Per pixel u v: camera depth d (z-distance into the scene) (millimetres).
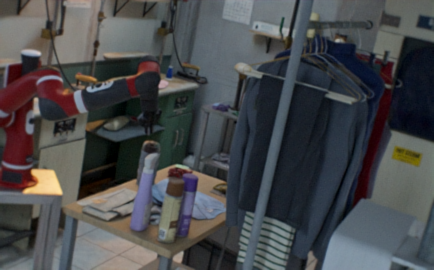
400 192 4003
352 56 2399
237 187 2486
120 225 2502
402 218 2309
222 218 2768
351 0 5088
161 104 5047
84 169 5186
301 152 2217
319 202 2319
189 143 5927
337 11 5147
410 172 3958
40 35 4299
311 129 2181
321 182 2303
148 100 2771
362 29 5082
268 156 2175
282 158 2246
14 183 3011
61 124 3939
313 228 2344
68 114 2598
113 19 4956
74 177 4190
